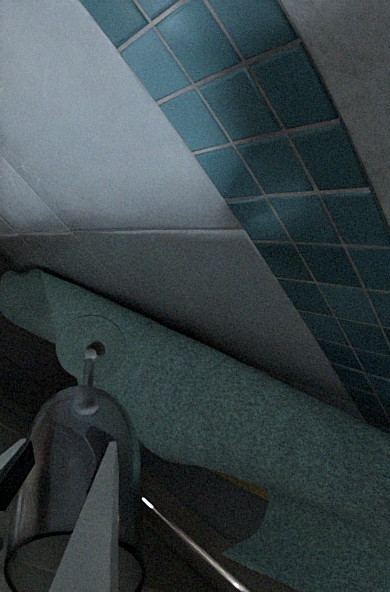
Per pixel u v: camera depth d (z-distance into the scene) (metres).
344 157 0.147
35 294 0.924
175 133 0.201
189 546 0.928
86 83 0.210
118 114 0.217
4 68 0.249
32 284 0.951
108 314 0.523
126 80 0.188
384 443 0.253
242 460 0.319
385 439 0.256
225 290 0.321
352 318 0.234
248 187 0.200
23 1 0.178
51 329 0.775
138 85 0.186
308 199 0.179
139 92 0.190
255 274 0.268
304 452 0.279
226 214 0.233
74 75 0.210
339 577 0.259
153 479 1.164
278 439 0.297
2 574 0.351
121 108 0.211
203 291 0.352
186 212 0.261
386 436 0.259
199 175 0.218
